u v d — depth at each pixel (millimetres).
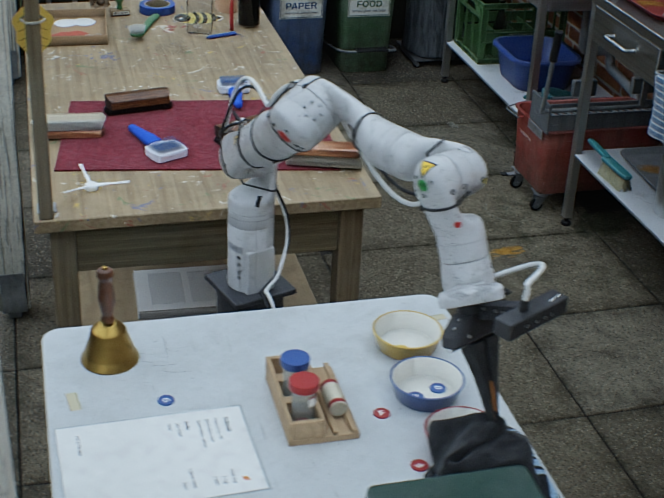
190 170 2644
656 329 3565
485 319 1648
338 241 2639
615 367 3372
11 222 3274
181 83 3120
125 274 3183
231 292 2343
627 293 3752
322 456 1804
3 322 3431
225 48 3382
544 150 4102
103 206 2468
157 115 2907
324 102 1810
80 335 2068
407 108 5065
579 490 2882
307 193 2567
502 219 4174
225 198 2528
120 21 3562
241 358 2030
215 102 2998
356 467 1785
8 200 3240
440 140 1662
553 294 1620
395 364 1971
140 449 1795
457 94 5243
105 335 1956
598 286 3783
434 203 1609
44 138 2317
